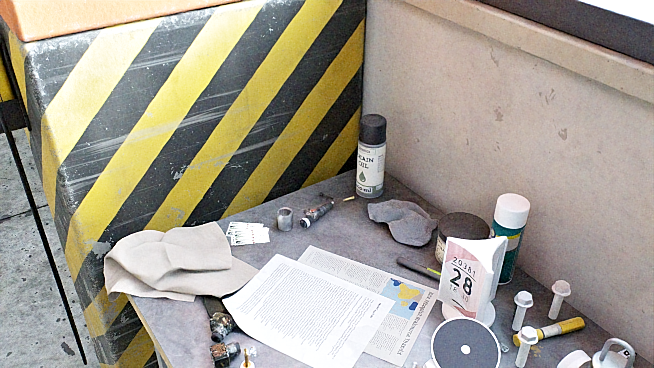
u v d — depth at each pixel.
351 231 1.353
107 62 1.158
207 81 1.305
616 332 1.154
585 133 1.069
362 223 1.377
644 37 0.912
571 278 1.204
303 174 1.610
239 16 1.274
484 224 1.251
